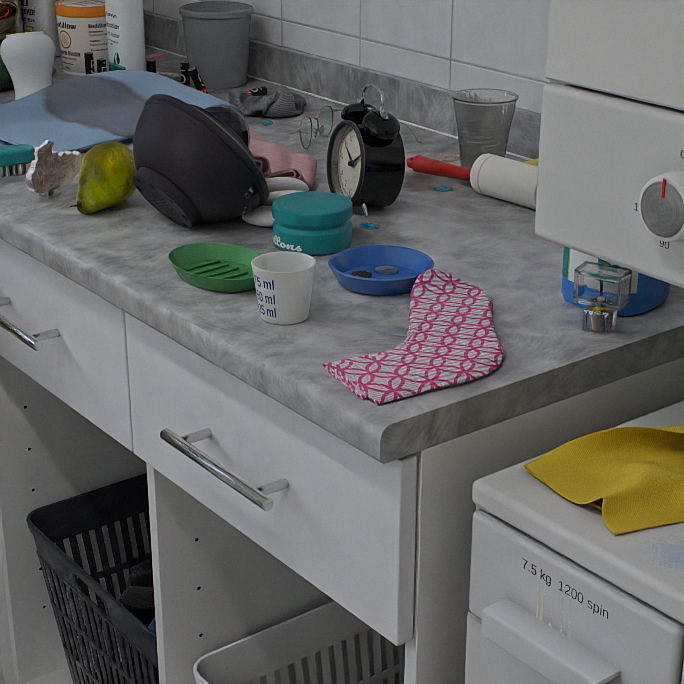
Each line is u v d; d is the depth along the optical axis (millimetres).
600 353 1216
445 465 1138
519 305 1322
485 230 1533
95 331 1508
